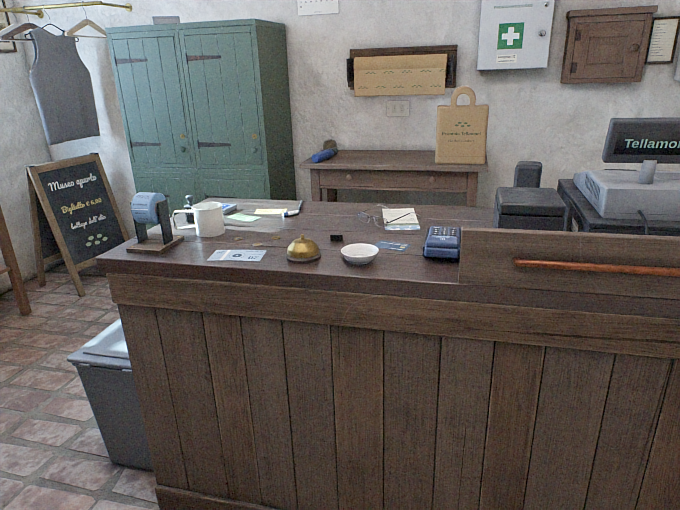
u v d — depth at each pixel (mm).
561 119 2664
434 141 2873
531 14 2401
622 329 975
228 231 1407
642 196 1018
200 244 1312
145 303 1261
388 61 2644
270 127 2723
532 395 1094
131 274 1240
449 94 2759
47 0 3160
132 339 1339
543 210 1083
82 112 3178
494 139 2786
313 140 3053
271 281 1141
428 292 1051
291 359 1228
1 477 1784
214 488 1478
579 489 1154
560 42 2535
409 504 1305
